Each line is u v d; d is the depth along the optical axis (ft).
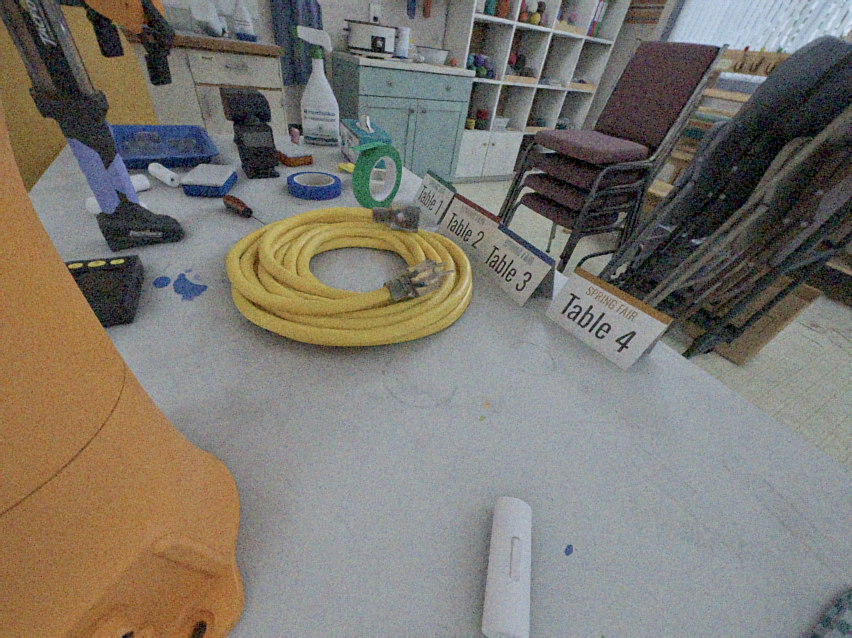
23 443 0.332
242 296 1.262
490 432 1.004
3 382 0.303
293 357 1.147
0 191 0.280
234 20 6.667
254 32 7.188
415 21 8.455
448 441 0.966
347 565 0.714
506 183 11.359
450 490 0.859
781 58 6.741
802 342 5.887
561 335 1.403
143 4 1.473
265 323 1.147
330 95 3.090
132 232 1.503
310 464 0.871
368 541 0.752
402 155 8.553
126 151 2.523
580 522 0.834
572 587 0.728
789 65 2.995
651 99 4.916
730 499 0.924
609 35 10.135
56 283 0.354
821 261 3.982
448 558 0.744
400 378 1.128
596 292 1.358
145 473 0.497
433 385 1.120
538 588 0.720
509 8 8.484
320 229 1.695
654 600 0.726
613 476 0.939
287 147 2.788
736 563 0.801
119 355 0.489
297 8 7.081
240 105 2.199
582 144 4.586
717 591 0.752
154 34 1.596
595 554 0.782
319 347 1.197
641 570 0.767
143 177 2.018
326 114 3.148
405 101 7.763
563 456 0.969
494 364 1.228
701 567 0.786
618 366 1.293
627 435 1.050
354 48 7.354
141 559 0.468
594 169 4.848
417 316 1.231
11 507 0.343
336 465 0.877
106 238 1.467
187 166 2.446
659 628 0.690
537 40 9.416
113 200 1.422
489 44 9.292
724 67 7.485
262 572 0.689
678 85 4.637
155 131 2.850
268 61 6.172
